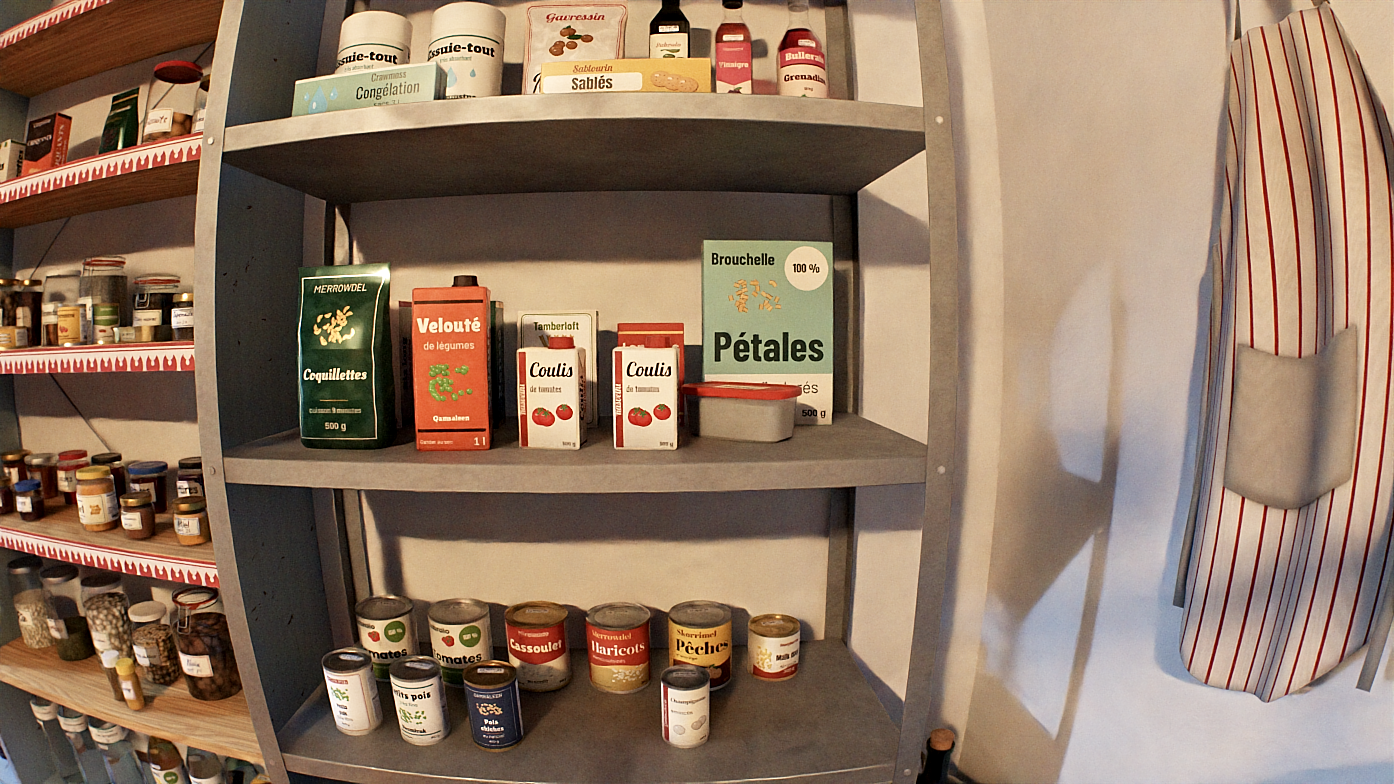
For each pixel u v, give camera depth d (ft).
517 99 2.191
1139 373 2.518
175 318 2.573
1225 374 1.680
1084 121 2.782
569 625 3.711
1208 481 1.755
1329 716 1.277
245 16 2.470
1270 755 1.489
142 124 3.266
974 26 3.620
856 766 2.496
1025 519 3.479
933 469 2.386
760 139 2.498
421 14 3.384
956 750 3.978
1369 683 1.007
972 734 3.852
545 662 3.146
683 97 2.233
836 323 3.644
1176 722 2.036
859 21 3.571
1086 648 2.771
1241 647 1.587
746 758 2.604
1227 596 1.635
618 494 3.674
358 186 3.001
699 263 3.613
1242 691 1.556
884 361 3.727
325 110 2.304
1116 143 2.558
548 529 3.661
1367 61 1.142
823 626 3.822
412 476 2.262
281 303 3.176
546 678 3.152
